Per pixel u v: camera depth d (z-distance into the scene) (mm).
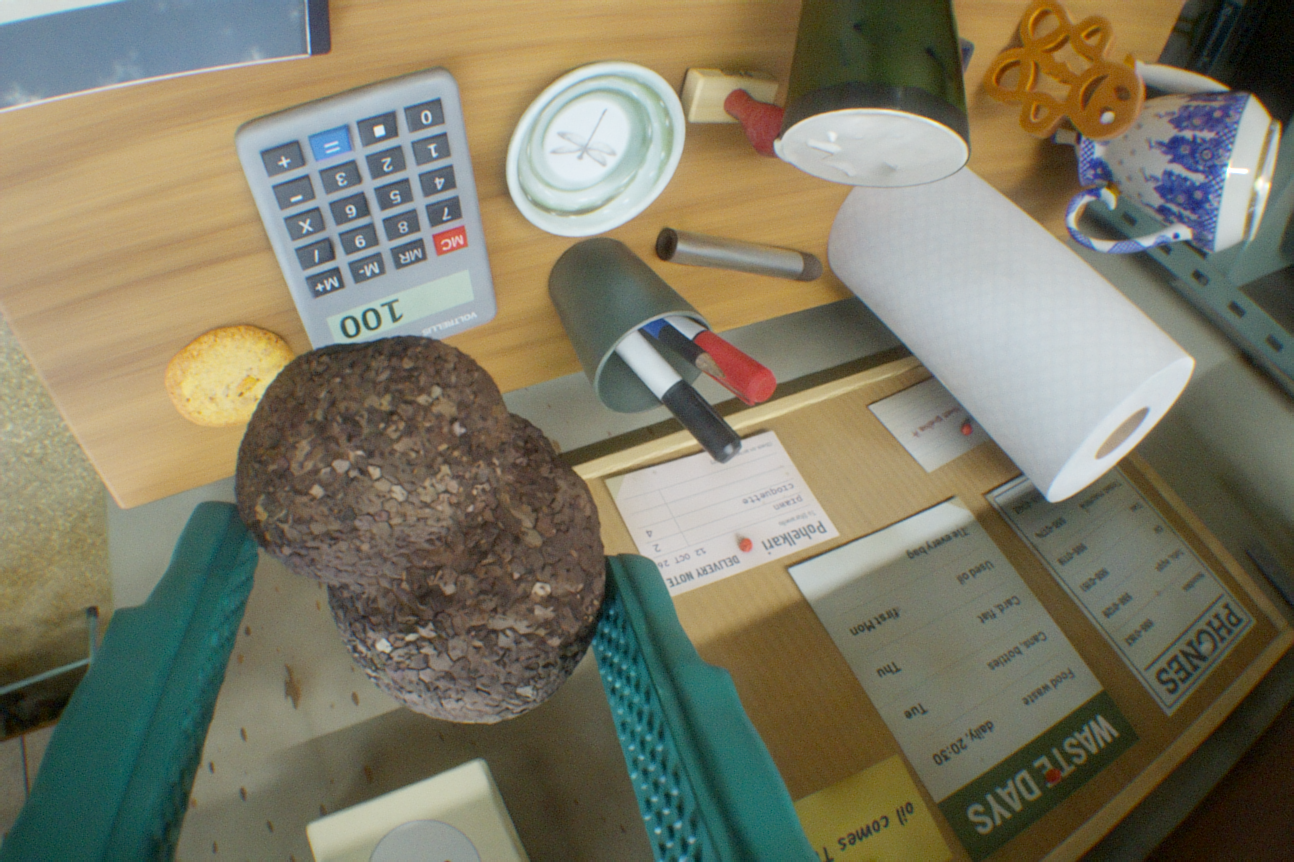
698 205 454
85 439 364
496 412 118
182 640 94
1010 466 515
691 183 438
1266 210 577
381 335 392
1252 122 414
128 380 354
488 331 452
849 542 462
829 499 482
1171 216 479
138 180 287
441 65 318
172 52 246
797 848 90
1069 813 358
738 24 369
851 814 354
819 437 515
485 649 119
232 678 381
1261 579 483
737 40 376
